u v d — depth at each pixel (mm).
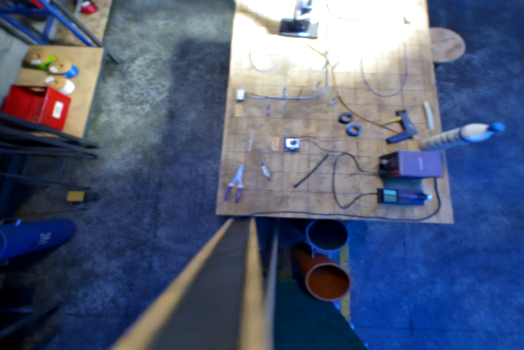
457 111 1686
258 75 762
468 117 1675
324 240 1191
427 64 773
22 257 1448
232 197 670
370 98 743
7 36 1456
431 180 683
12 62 1495
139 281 1419
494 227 1498
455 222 1505
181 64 1769
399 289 1413
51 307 1289
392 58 778
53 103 1350
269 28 804
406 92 749
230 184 662
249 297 171
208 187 1553
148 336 121
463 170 1585
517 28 1854
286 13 819
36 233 1217
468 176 1575
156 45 1808
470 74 1757
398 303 1395
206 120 1664
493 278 1428
